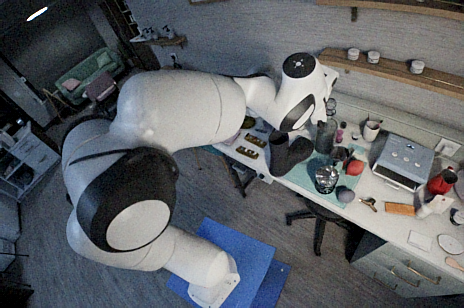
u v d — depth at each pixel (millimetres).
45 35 3520
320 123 586
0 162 2696
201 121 238
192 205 1870
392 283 879
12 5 2800
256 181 1838
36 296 1652
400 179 741
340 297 1106
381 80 801
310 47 938
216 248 439
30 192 2874
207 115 240
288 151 851
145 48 3567
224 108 256
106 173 169
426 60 606
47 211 2433
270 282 1287
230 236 802
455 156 684
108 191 160
